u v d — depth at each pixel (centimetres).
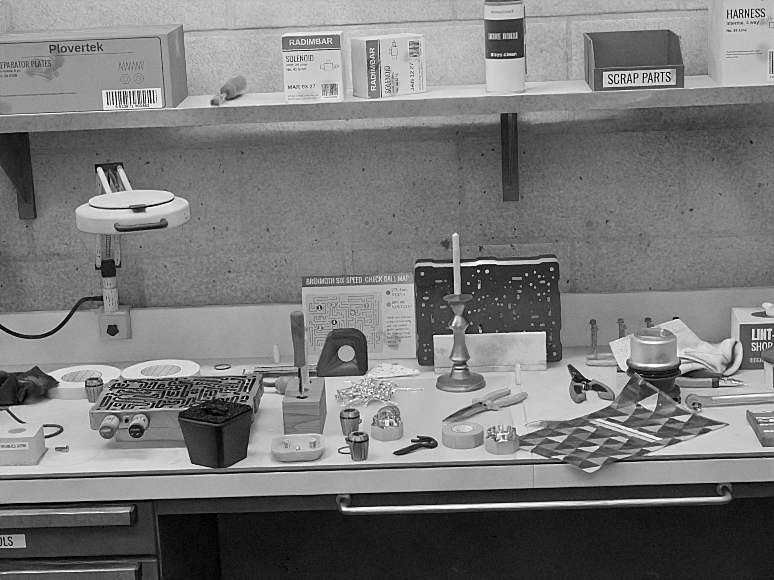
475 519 310.5
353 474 245.2
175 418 256.7
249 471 245.7
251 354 306.7
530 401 273.5
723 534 309.5
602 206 299.8
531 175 298.8
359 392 279.9
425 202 300.8
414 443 255.1
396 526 311.4
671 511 308.7
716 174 297.5
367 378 290.4
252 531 312.7
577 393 273.1
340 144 298.7
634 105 269.6
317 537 312.5
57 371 295.6
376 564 313.5
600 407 268.7
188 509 250.7
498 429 251.9
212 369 300.2
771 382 272.9
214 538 307.8
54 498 247.8
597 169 298.1
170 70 273.0
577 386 276.9
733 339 282.9
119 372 293.2
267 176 300.6
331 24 293.4
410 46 279.4
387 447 253.9
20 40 272.0
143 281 306.7
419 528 311.3
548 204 300.1
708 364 281.3
